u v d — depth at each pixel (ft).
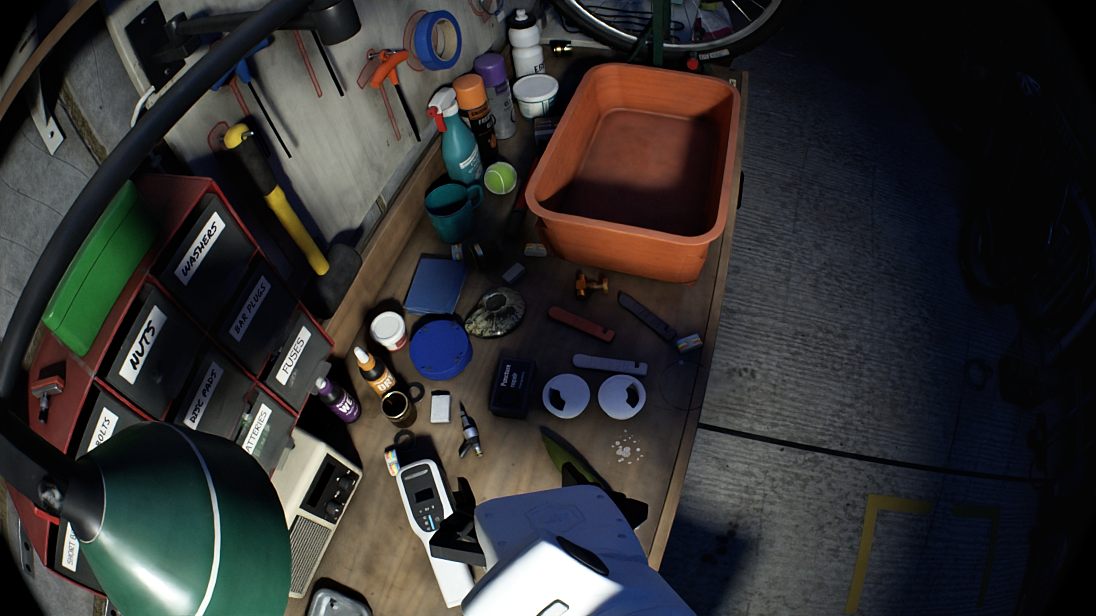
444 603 2.188
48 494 0.373
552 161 3.034
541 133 3.662
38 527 0.715
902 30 8.257
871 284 6.199
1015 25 6.005
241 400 1.641
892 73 8.935
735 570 4.616
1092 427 3.608
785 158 7.596
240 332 1.563
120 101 1.255
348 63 2.300
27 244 0.975
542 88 3.802
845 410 5.353
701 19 7.734
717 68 4.086
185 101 0.574
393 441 2.676
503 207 3.482
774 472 5.120
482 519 1.146
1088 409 3.915
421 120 3.093
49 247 0.419
